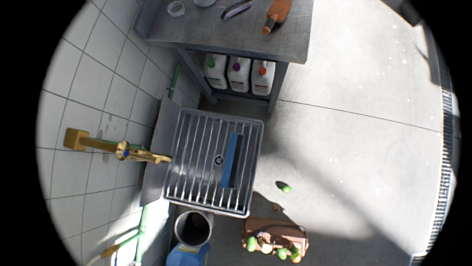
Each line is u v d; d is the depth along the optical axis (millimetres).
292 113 1490
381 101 1469
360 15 1574
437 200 1465
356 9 1583
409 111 1447
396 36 1535
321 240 1363
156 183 928
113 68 616
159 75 920
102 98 595
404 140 1421
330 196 1400
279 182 1430
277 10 580
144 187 822
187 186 1188
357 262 1325
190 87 1331
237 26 623
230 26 624
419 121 1433
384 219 1355
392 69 1498
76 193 536
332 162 1430
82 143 474
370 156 1421
